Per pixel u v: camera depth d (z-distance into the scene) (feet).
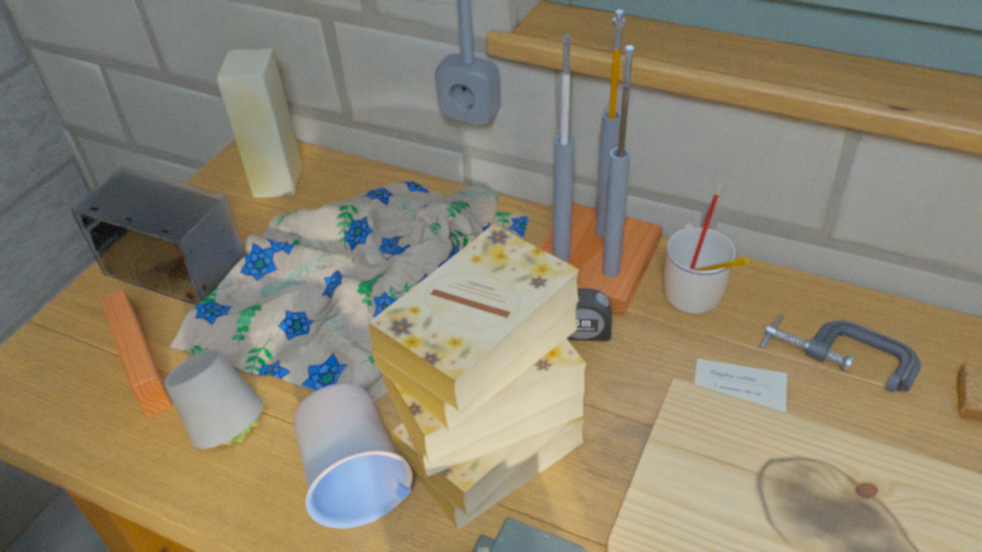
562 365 2.749
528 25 3.629
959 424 3.153
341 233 3.956
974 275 3.439
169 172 5.418
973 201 3.221
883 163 3.277
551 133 3.887
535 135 3.934
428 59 3.905
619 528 2.776
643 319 3.594
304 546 2.914
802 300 3.633
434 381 2.472
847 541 2.708
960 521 2.743
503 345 2.525
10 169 5.339
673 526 2.773
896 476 2.869
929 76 3.218
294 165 4.290
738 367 3.388
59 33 4.962
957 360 3.367
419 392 2.611
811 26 3.342
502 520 2.953
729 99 3.291
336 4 3.930
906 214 3.377
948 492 2.819
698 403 3.118
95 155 5.662
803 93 3.172
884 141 3.218
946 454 3.065
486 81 3.684
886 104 3.113
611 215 3.406
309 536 2.940
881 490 2.834
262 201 4.271
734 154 3.540
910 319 3.530
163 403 3.332
